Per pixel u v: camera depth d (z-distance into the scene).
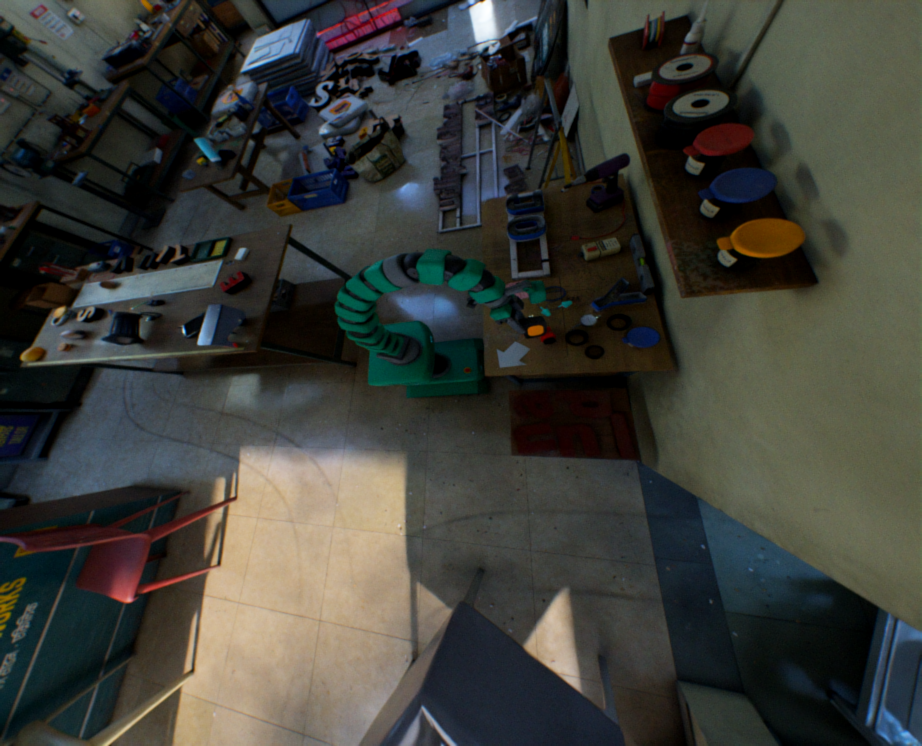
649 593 1.293
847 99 0.357
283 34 3.503
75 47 3.399
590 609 1.327
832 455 0.422
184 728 1.598
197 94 4.136
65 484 2.484
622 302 0.969
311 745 1.425
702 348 0.745
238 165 2.627
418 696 0.825
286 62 3.377
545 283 1.095
